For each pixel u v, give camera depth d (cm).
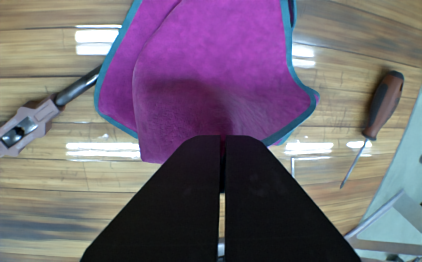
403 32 19.4
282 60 18.4
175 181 7.6
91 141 19.2
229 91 16.5
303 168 24.5
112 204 22.5
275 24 15.9
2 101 16.3
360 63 20.2
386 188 29.6
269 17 15.6
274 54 17.8
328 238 5.5
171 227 6.0
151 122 13.4
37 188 20.3
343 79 20.6
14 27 14.2
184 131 11.9
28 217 21.7
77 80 16.1
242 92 17.2
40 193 20.6
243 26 15.9
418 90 22.9
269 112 16.9
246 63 17.6
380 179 28.4
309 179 25.4
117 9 15.2
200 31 15.5
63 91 16.1
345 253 5.0
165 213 6.5
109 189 21.6
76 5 14.5
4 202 20.4
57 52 15.7
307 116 17.3
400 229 37.0
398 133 25.3
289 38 16.7
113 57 15.3
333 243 5.3
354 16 18.0
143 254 5.3
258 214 6.3
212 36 16.0
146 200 6.9
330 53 19.3
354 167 26.1
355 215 30.9
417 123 25.1
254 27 16.1
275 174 7.8
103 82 16.0
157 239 5.7
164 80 15.1
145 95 13.9
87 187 21.2
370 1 17.6
